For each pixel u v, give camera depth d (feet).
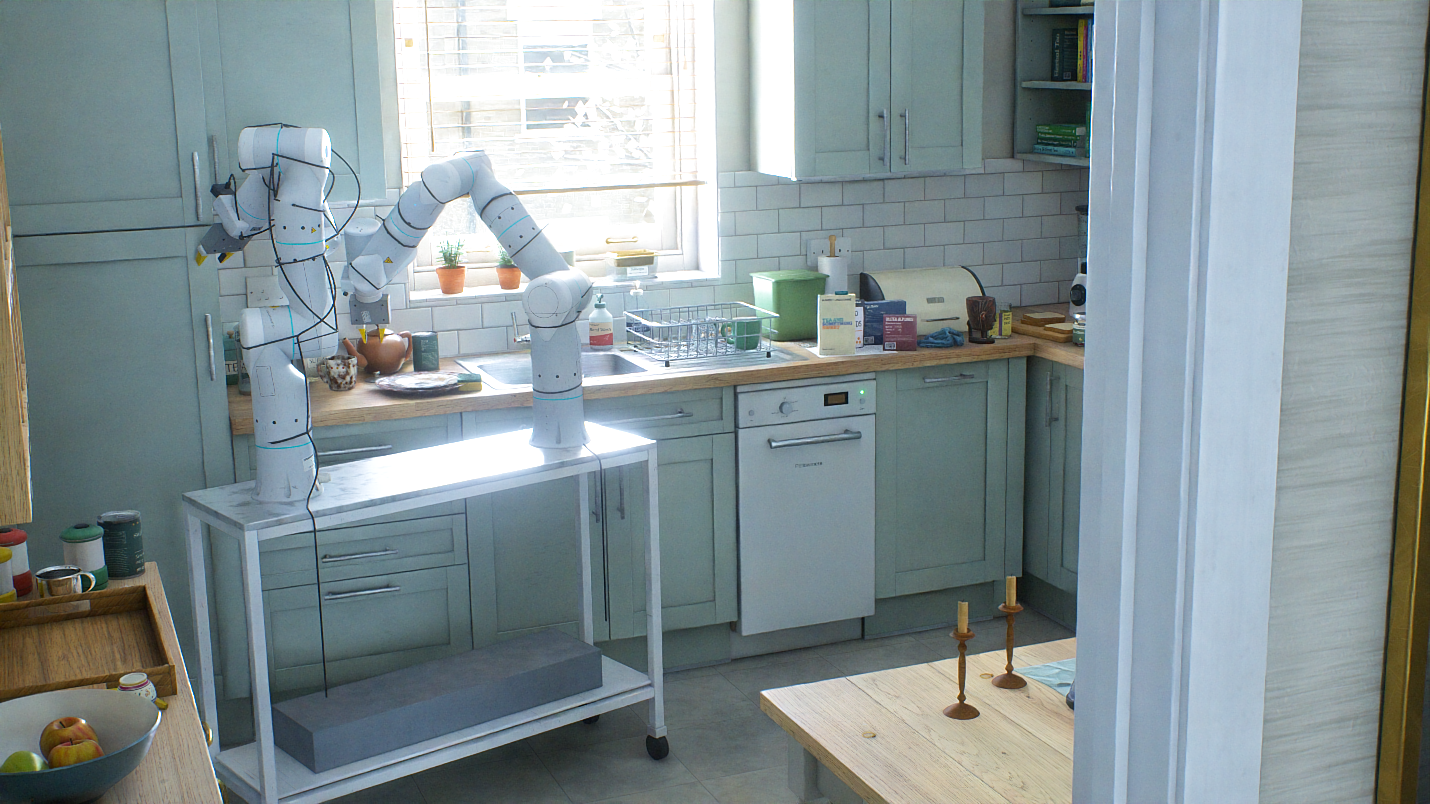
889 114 16.798
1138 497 3.960
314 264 11.964
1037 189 18.851
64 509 13.776
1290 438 3.897
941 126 17.073
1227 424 3.754
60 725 7.189
